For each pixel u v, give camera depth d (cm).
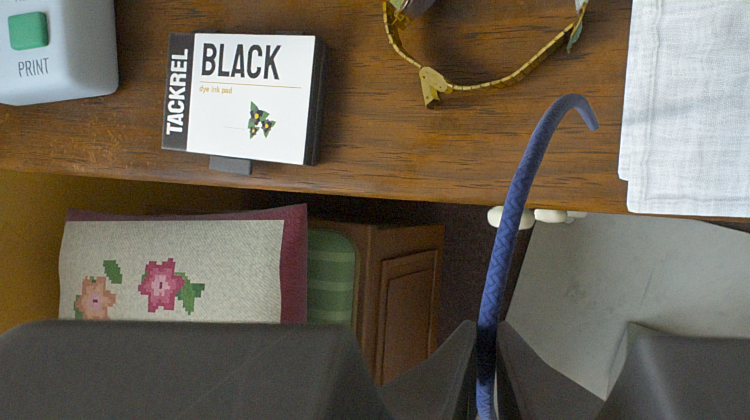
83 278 65.3
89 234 67.1
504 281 12.3
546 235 99.8
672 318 92.8
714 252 90.2
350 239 68.8
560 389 8.3
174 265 60.7
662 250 92.9
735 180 23.8
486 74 28.0
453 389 8.4
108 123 37.9
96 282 64.3
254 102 31.3
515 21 27.4
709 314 90.8
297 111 30.3
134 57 36.8
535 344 101.3
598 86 26.1
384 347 78.2
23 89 35.6
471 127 28.4
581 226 97.6
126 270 63.0
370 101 30.5
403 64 29.7
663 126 24.7
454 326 108.3
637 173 25.2
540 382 8.6
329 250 66.0
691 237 91.3
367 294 69.1
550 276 99.8
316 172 32.0
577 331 98.4
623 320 95.6
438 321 109.5
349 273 66.8
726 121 23.8
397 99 29.9
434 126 29.1
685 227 91.6
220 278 58.6
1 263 74.2
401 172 29.9
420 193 29.6
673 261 92.4
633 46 25.2
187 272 59.9
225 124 32.1
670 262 92.6
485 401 14.0
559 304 99.4
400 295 81.5
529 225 37.4
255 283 58.1
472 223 106.2
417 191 29.6
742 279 88.9
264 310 58.2
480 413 14.5
